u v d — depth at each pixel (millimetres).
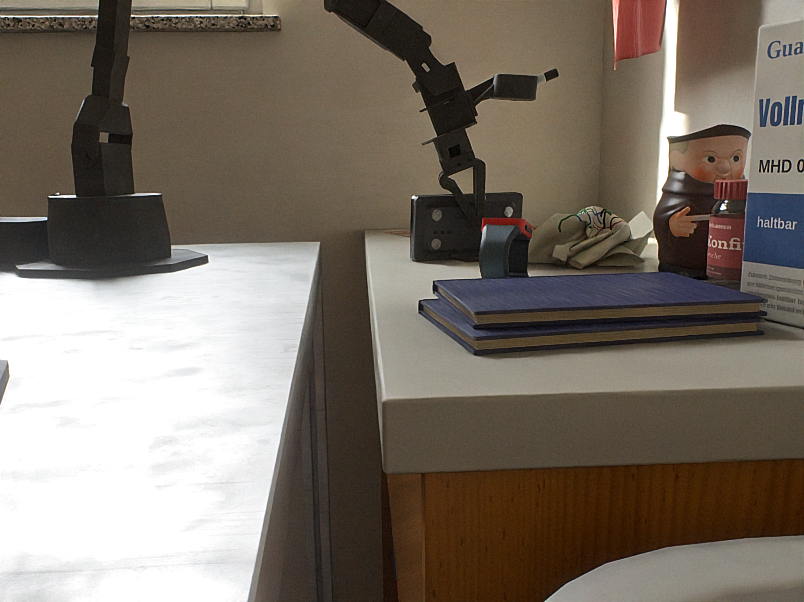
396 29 814
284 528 326
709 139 671
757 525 381
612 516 375
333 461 1408
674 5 1008
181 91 1271
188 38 1256
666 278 564
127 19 846
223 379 399
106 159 830
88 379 403
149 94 1269
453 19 1276
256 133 1291
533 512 372
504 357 425
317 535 1193
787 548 306
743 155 682
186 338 498
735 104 852
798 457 369
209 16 1219
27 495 260
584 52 1299
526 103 1309
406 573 728
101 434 319
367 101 1292
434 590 377
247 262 899
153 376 407
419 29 813
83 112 814
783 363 404
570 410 357
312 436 1163
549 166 1331
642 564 295
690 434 363
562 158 1330
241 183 1305
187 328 529
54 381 400
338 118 1295
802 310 484
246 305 615
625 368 399
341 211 1324
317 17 1262
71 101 1263
